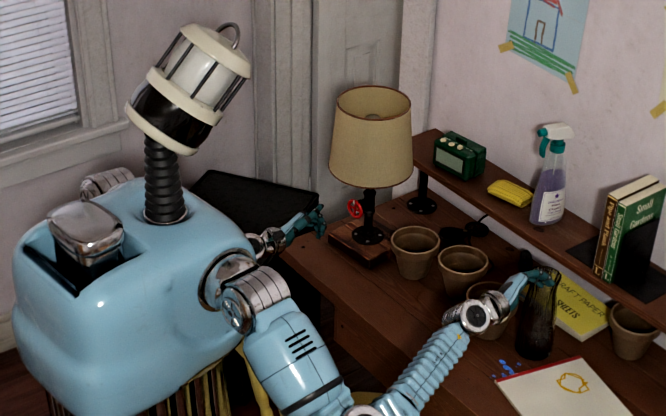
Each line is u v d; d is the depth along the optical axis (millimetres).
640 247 2097
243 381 3018
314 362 1642
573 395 2085
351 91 2356
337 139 2307
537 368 2153
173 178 1726
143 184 1834
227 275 1693
